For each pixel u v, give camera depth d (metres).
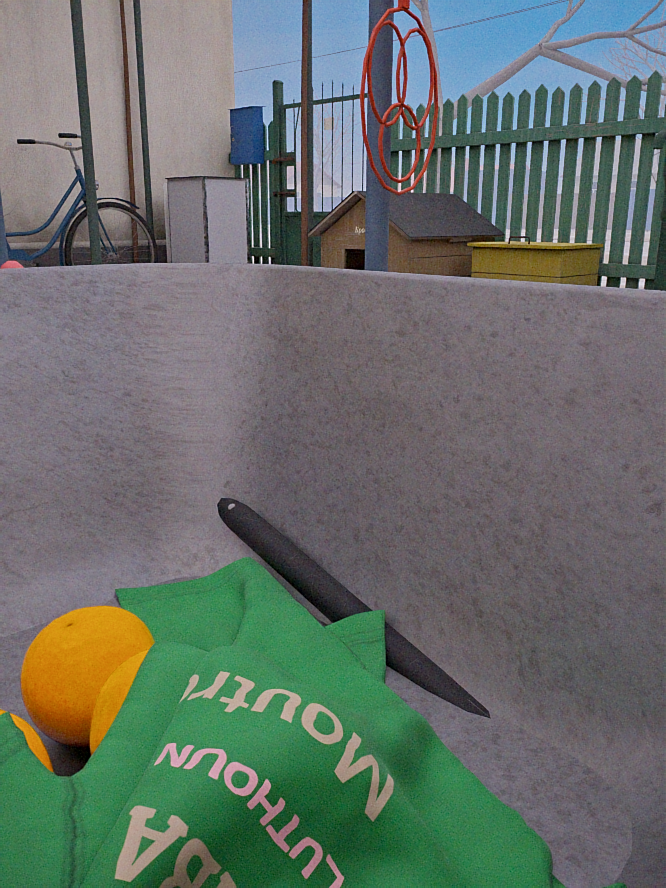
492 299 0.542
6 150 4.999
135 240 5.700
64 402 0.647
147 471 0.671
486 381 0.532
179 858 0.271
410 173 1.319
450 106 4.745
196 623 0.540
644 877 0.340
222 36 5.951
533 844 0.349
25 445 0.617
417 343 0.580
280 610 0.529
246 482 0.673
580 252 4.025
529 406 0.506
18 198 5.113
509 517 0.500
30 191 5.160
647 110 3.947
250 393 0.693
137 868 0.261
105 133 5.446
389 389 0.590
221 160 6.173
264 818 0.301
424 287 0.587
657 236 4.037
